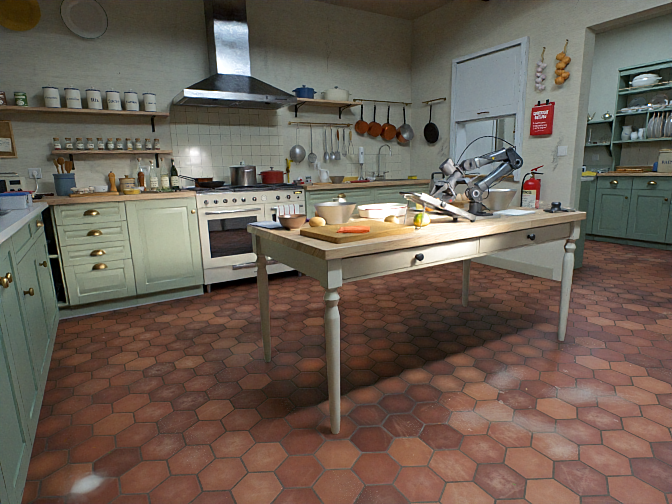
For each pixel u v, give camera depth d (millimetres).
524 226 2012
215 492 1370
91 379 2143
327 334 1554
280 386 2024
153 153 3609
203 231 3422
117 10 3327
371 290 3545
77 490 1393
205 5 3602
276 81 4108
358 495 1341
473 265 4317
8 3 2972
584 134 3455
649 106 4965
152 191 3181
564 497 1311
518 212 2260
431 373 2111
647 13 2948
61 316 3040
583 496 1313
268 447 1584
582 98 3353
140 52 3459
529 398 1865
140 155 3588
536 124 3622
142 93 3517
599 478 1386
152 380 2116
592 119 5713
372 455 1525
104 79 3359
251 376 2129
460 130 4487
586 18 3205
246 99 3491
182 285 3397
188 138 3762
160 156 3672
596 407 1784
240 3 3553
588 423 1677
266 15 3948
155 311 3158
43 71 3148
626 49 5254
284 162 4296
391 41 4731
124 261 3140
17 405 1278
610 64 5433
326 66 4362
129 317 3043
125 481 1429
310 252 1536
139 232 3162
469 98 4222
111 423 1762
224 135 3925
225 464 1498
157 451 1578
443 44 4465
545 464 1456
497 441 1583
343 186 4001
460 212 1942
